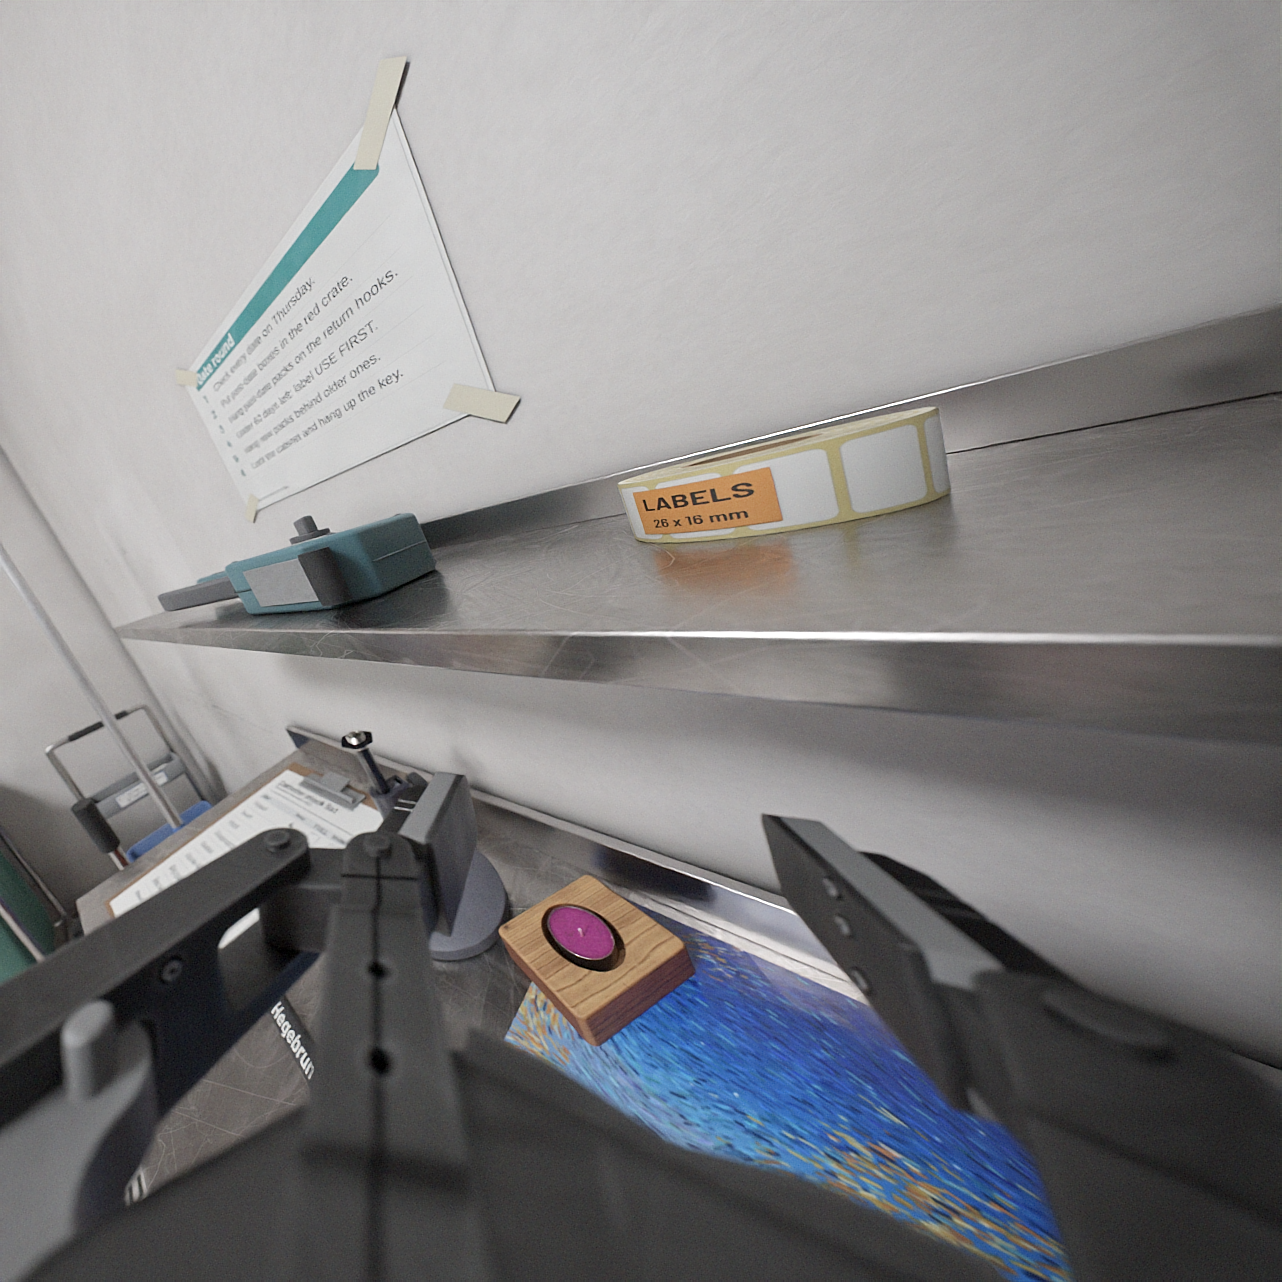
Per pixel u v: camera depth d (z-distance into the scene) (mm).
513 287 214
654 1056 236
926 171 128
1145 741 148
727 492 113
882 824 212
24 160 475
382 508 346
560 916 297
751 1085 216
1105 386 120
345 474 357
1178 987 170
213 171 307
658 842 312
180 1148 255
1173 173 107
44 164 451
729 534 118
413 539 203
